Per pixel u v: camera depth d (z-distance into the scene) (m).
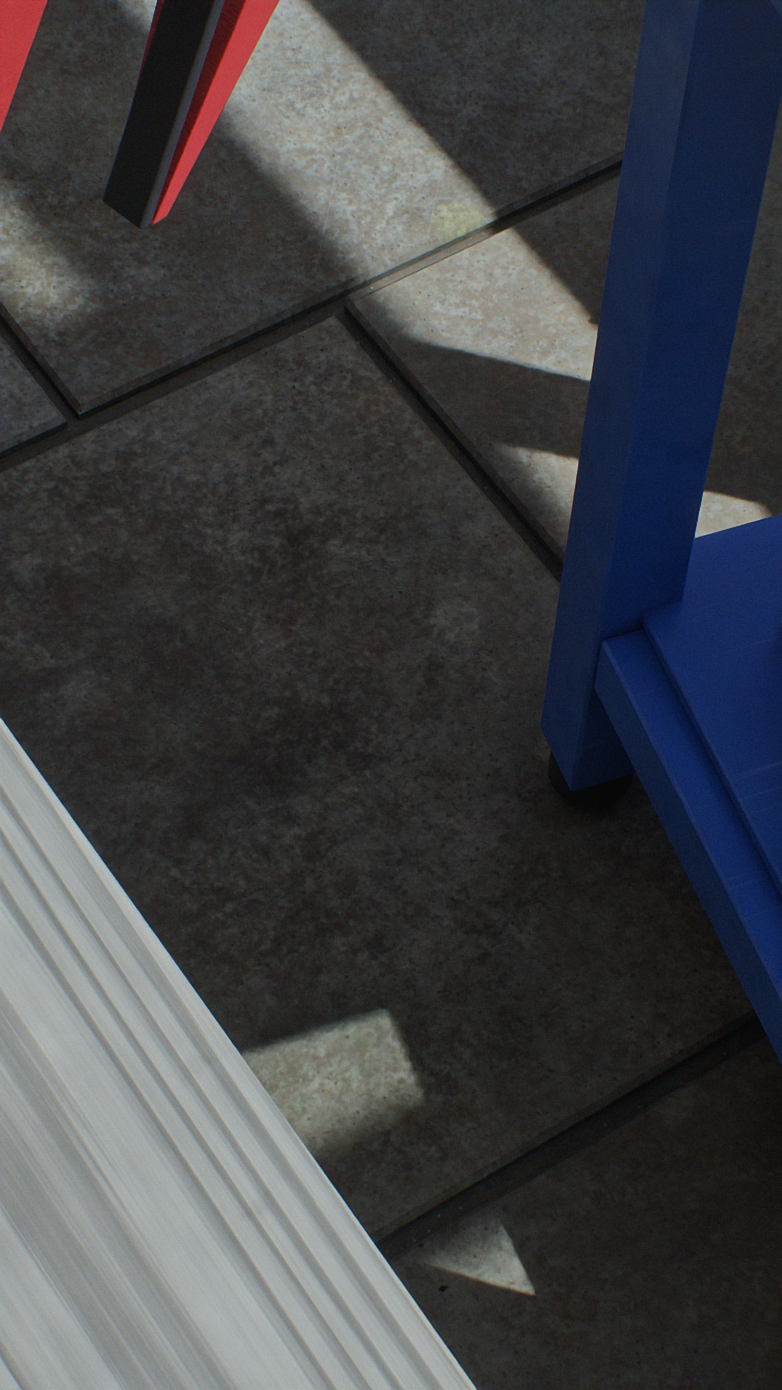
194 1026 0.468
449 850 1.507
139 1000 0.470
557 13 1.819
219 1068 0.464
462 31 1.808
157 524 1.606
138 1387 0.437
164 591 1.584
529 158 1.756
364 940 1.478
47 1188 0.453
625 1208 1.410
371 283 1.710
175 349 1.670
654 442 1.303
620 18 1.818
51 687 1.549
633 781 1.533
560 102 1.780
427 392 1.661
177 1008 0.469
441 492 1.625
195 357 1.670
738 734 1.364
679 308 1.240
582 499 1.370
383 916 1.486
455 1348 1.370
